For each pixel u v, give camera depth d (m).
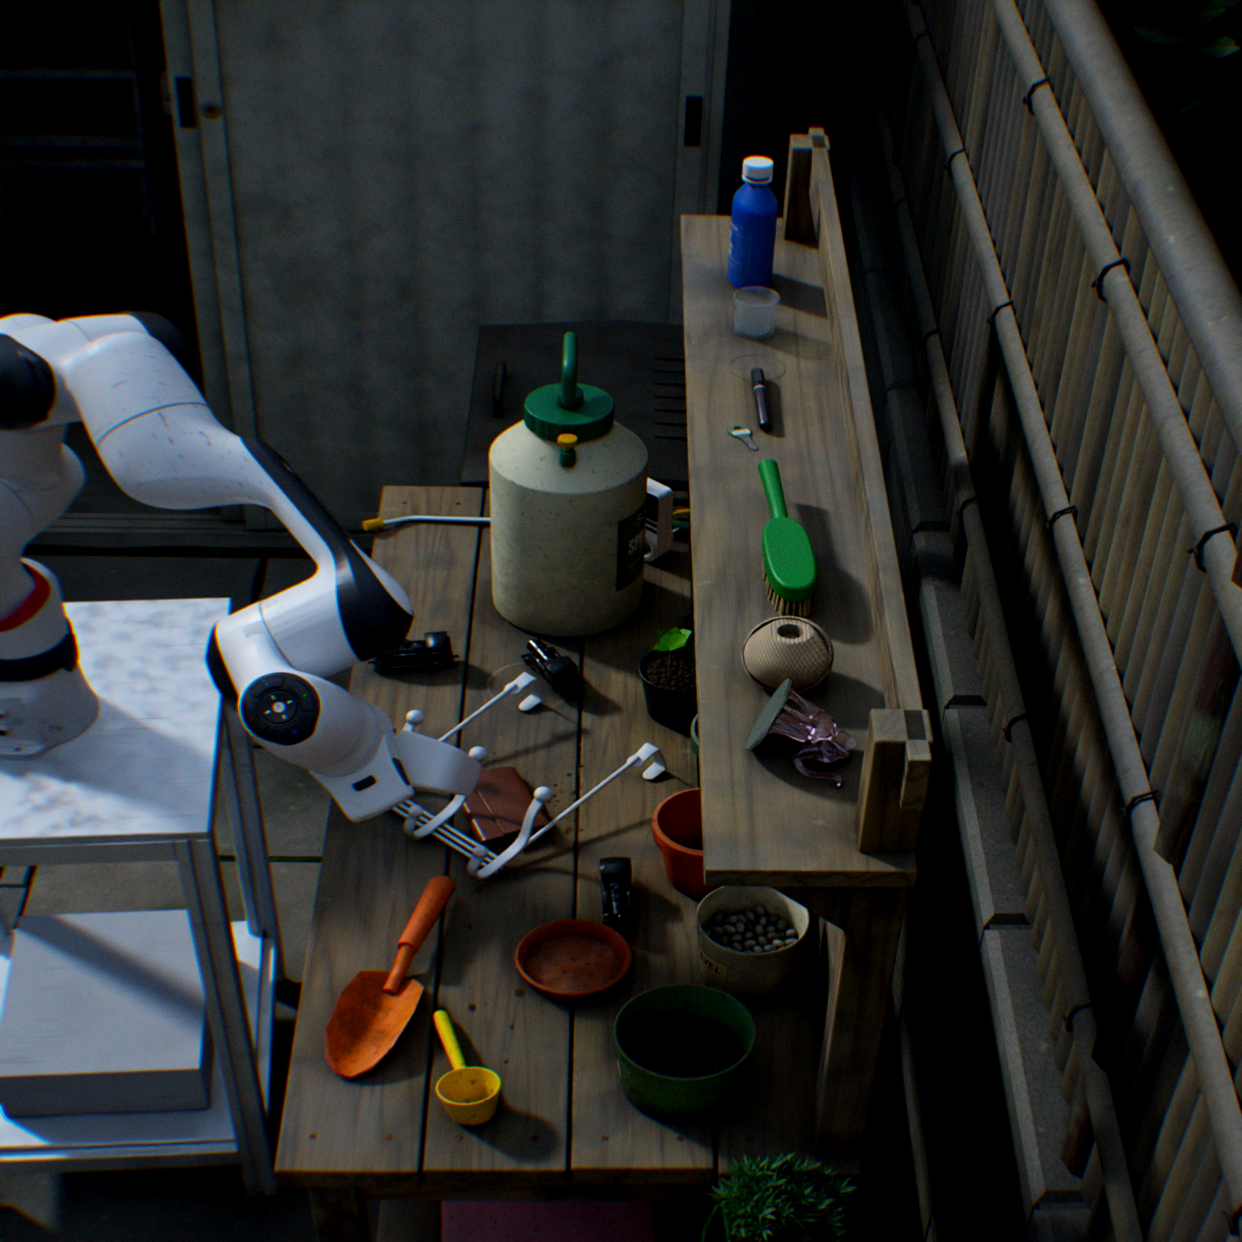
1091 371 2.066
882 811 1.711
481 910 2.288
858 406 2.051
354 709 1.920
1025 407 2.309
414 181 3.670
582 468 2.513
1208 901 1.636
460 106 3.569
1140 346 1.820
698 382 2.322
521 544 2.580
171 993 2.907
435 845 2.362
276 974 3.122
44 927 2.987
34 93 5.059
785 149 5.397
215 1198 2.924
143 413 1.935
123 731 2.509
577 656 2.648
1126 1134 1.864
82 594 4.001
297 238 3.736
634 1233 2.558
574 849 2.374
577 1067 2.122
